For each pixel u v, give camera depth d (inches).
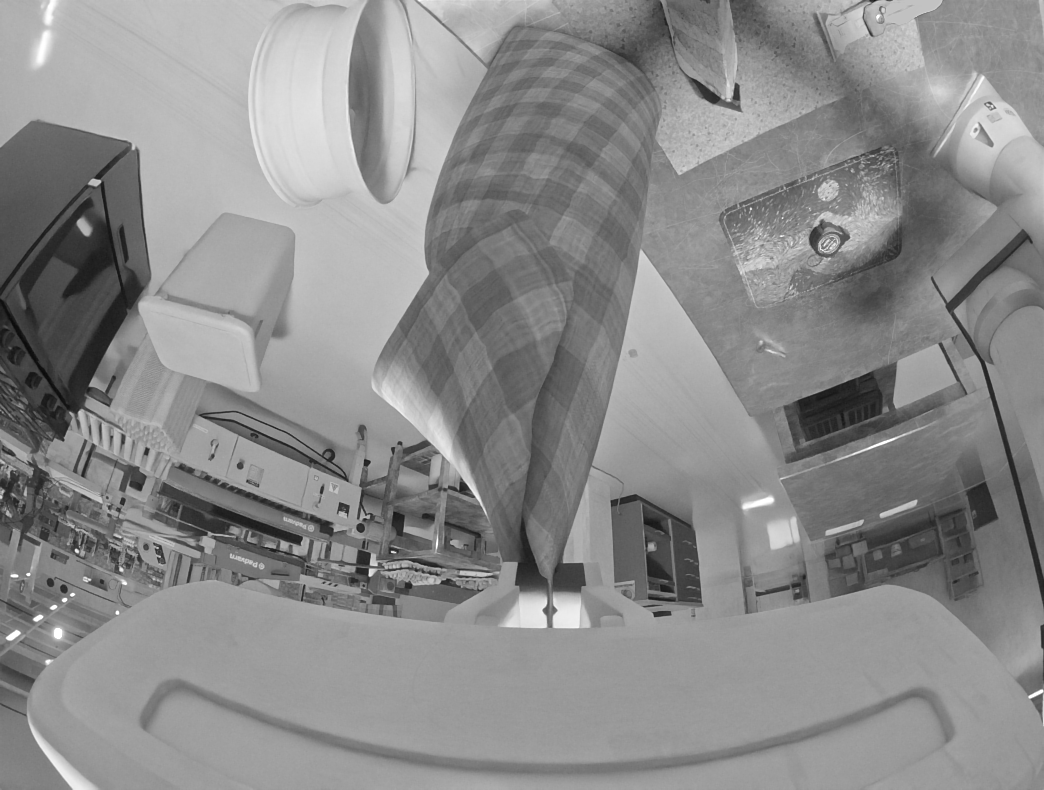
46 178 27.74
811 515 56.83
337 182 31.73
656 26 11.53
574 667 2.76
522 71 10.57
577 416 5.88
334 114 24.71
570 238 7.05
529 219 6.79
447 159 11.19
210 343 44.49
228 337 43.59
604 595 4.28
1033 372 7.93
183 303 41.22
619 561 132.99
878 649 2.23
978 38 6.78
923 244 17.54
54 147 29.17
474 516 105.32
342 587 90.06
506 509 5.26
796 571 365.41
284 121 24.60
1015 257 9.20
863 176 15.12
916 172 14.03
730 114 14.15
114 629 2.09
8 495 58.93
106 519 263.22
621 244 7.33
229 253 47.85
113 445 67.44
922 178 14.18
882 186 15.25
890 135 12.94
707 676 2.49
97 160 33.40
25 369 28.71
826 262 20.03
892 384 65.96
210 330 42.44
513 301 5.96
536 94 9.52
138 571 378.25
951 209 15.01
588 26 11.83
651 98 12.02
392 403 8.24
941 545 215.22
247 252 49.24
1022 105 7.92
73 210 30.03
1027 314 8.58
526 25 11.99
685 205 18.42
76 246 33.24
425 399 7.14
